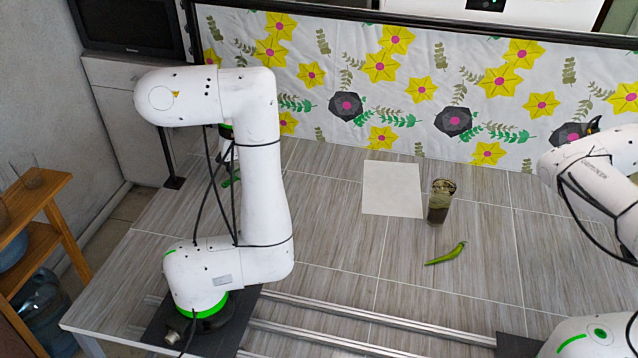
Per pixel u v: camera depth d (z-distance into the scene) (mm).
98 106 2292
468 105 1595
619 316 956
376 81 1616
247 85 933
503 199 1610
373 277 1343
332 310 1238
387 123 1720
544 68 1452
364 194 1613
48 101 1985
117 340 1197
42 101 1953
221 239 1079
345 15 1464
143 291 1291
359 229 1487
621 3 3912
